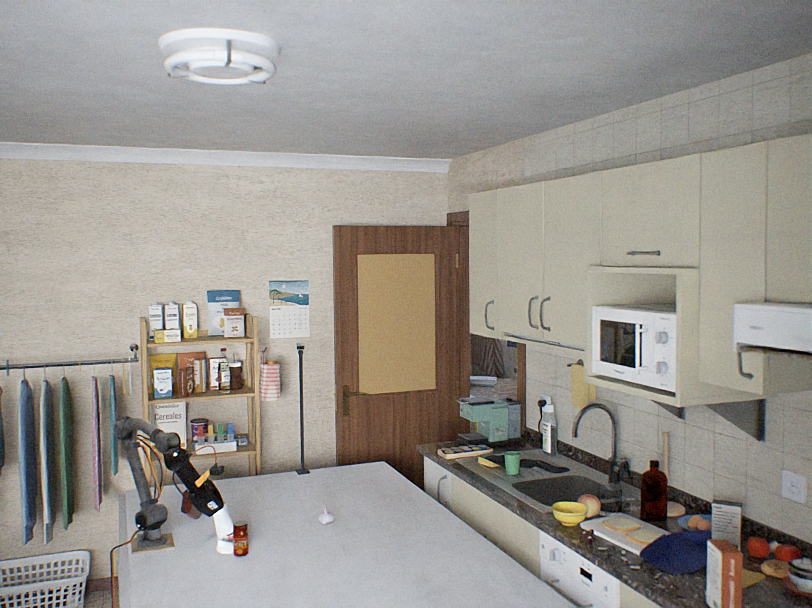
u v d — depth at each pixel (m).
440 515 3.177
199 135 3.718
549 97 2.901
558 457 3.491
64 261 4.043
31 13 1.846
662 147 2.921
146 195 4.173
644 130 3.017
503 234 3.451
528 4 1.818
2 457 3.792
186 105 2.982
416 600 2.397
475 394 5.062
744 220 2.128
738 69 2.487
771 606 2.010
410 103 2.988
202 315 4.313
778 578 2.181
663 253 2.446
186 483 2.772
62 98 2.828
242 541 2.753
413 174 4.728
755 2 1.820
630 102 3.013
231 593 2.461
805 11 1.893
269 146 4.113
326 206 4.540
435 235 4.644
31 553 4.058
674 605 2.022
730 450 2.642
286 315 4.481
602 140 3.278
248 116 3.229
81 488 4.131
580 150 3.434
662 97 2.913
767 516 2.498
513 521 2.928
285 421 4.517
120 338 4.163
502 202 3.451
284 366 4.498
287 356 4.501
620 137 3.161
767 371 2.093
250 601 2.402
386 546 2.845
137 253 4.172
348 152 4.384
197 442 4.154
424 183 4.758
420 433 4.672
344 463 4.487
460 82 2.633
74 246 4.056
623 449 3.206
